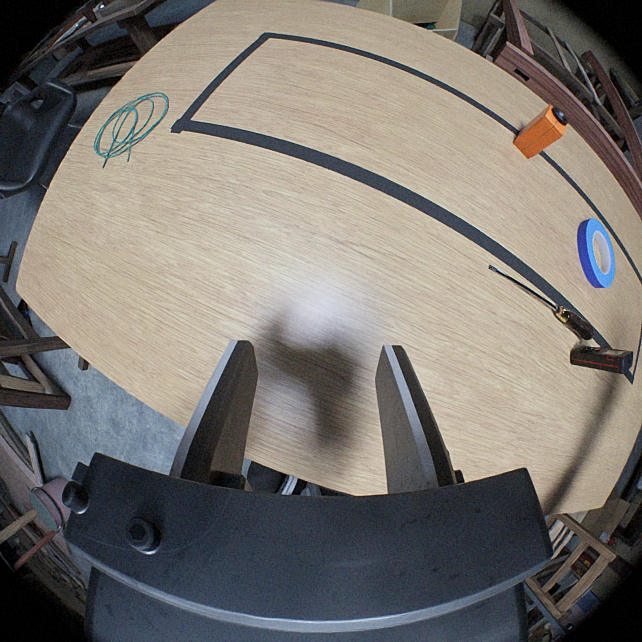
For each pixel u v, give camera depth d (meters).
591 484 0.309
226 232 0.278
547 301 0.280
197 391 0.279
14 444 0.886
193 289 0.277
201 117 0.273
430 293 0.285
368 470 0.287
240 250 0.278
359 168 0.280
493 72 0.284
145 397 0.277
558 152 0.291
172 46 0.264
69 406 0.974
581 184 0.293
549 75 0.296
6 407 0.943
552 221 0.291
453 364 0.288
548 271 0.291
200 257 0.277
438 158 0.283
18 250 0.936
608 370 0.210
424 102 0.282
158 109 0.269
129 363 0.276
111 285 0.273
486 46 0.597
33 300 0.267
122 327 0.275
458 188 0.285
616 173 0.380
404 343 0.285
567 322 0.277
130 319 0.275
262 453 0.283
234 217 0.277
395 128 0.281
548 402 0.295
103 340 0.274
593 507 0.314
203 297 0.278
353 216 0.281
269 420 0.282
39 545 0.590
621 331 0.302
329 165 0.279
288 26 0.272
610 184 0.298
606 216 0.297
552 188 0.290
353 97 0.279
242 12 0.266
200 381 0.279
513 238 0.288
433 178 0.284
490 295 0.288
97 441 0.983
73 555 0.973
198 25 0.264
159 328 0.277
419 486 0.051
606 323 0.299
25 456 0.909
